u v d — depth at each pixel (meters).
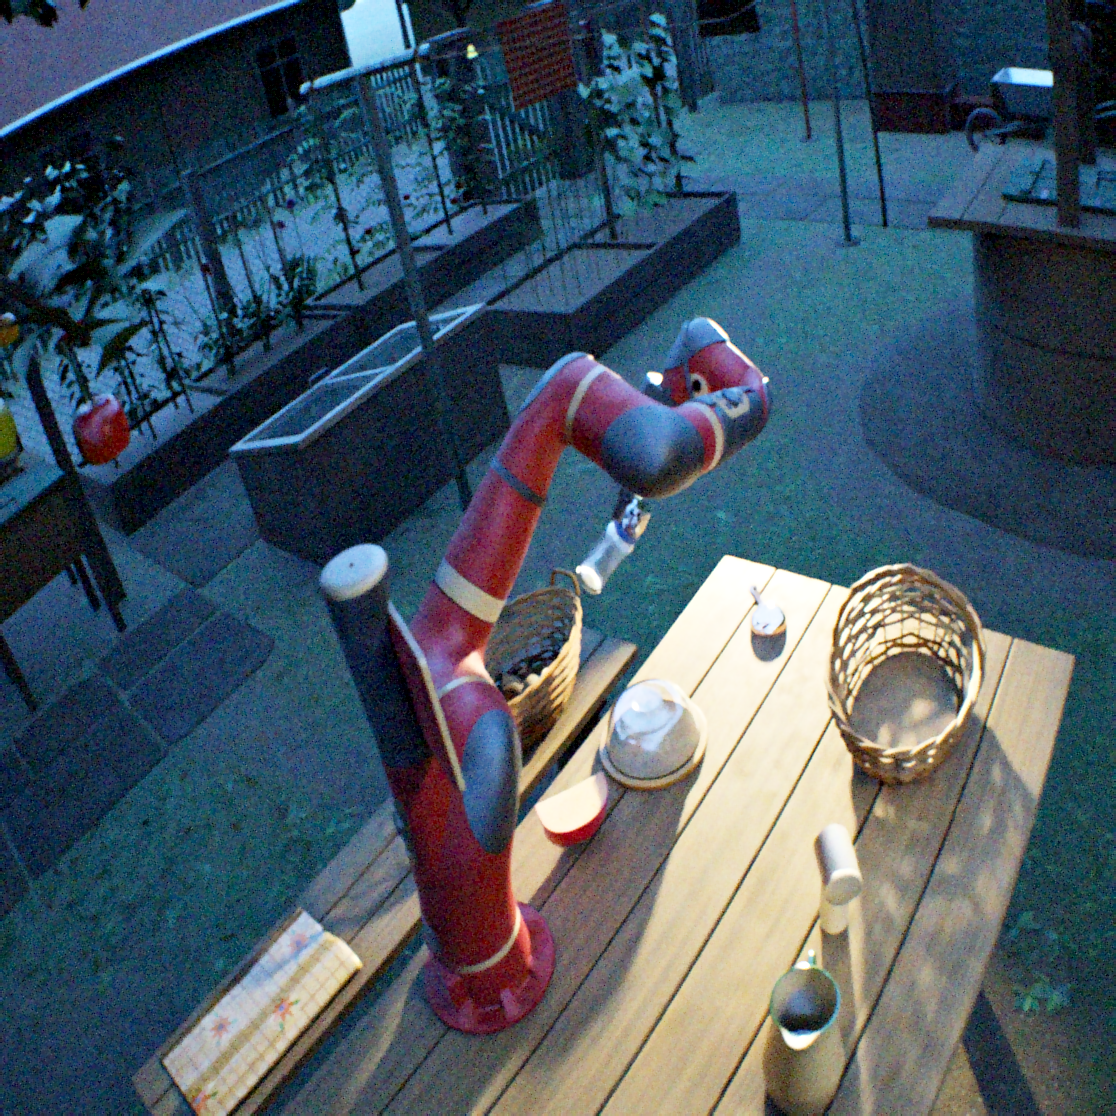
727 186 6.997
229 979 1.736
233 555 4.235
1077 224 2.603
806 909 1.193
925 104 7.081
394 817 1.088
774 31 9.082
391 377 3.816
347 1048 1.209
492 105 7.511
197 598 4.011
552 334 4.757
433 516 3.991
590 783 1.416
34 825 3.028
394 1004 1.253
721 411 1.245
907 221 5.456
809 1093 0.930
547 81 3.373
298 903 1.861
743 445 1.329
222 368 5.801
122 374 4.968
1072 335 2.806
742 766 1.430
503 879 1.117
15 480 3.777
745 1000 1.115
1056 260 2.727
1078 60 2.396
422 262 6.366
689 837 1.352
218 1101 1.480
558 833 1.354
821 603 1.681
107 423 0.948
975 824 1.200
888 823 1.257
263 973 1.726
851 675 1.464
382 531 3.934
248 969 1.743
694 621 1.742
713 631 1.704
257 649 3.542
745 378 1.440
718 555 3.214
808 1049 0.901
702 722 1.516
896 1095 0.944
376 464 3.841
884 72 7.213
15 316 3.522
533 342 4.886
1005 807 1.202
